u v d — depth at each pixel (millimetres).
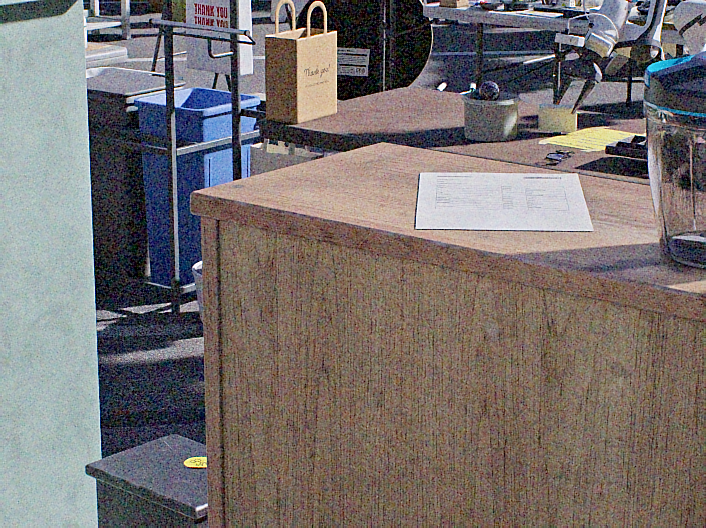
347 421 1585
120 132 6167
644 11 7170
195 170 6019
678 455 1376
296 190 1644
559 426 1441
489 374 1474
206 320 1663
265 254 1605
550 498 1462
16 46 2101
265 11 13090
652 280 1361
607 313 1389
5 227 2135
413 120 5360
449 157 1779
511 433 1473
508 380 1463
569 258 1421
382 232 1506
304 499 1639
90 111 6272
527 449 1466
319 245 1562
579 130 5216
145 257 6404
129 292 6231
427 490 1543
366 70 9544
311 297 1581
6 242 2140
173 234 5919
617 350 1391
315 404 1605
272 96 5328
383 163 1753
